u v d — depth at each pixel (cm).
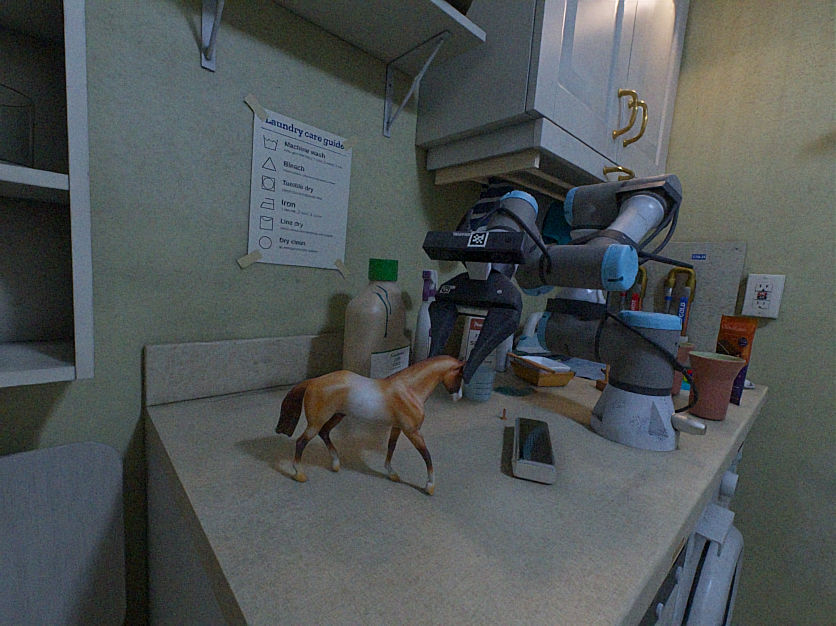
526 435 53.0
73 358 43.7
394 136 86.8
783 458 102.4
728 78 108.9
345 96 77.3
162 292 60.5
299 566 30.3
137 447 61.1
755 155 105.0
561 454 53.4
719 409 71.4
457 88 80.7
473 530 36.1
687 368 117.9
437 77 85.0
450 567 31.3
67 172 50.9
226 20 61.4
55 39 47.4
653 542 36.2
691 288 112.7
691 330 115.7
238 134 64.8
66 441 55.0
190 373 63.1
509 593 29.1
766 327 104.2
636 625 31.2
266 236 70.1
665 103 113.6
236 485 40.6
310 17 69.0
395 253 91.7
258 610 26.2
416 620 26.3
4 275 48.3
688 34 115.6
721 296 110.2
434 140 86.7
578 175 106.3
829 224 95.1
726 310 109.4
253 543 32.4
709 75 112.1
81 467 53.9
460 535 35.2
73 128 38.2
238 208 66.4
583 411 72.3
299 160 72.3
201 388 64.6
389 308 68.2
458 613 27.1
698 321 114.4
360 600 27.6
